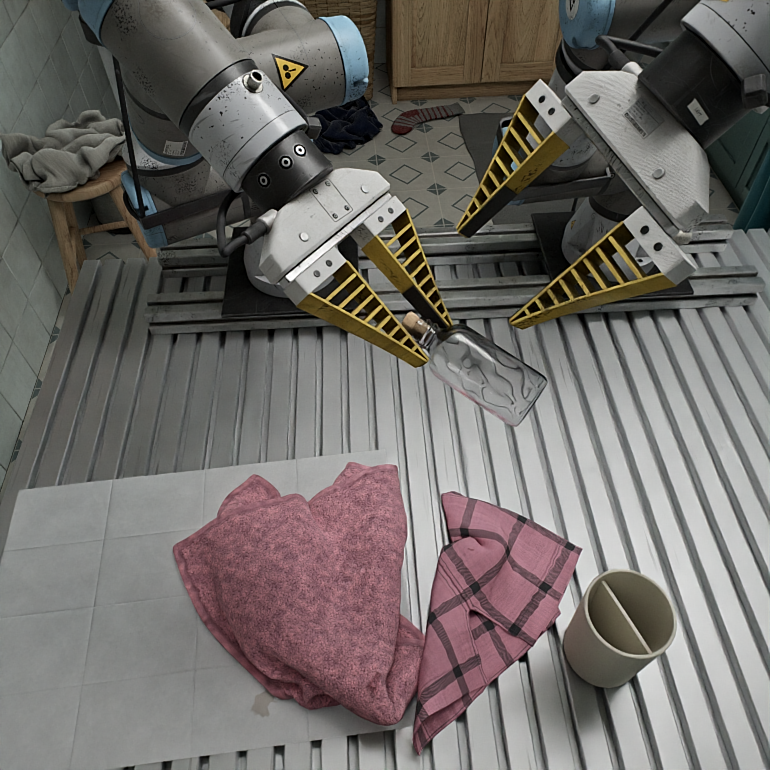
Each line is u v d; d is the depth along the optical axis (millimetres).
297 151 399
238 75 388
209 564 681
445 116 2600
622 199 808
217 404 824
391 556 650
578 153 714
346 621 614
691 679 615
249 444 786
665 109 342
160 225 721
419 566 688
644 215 341
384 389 834
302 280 394
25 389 1753
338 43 493
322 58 491
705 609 656
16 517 730
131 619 658
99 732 595
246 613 618
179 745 588
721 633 650
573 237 889
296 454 776
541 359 861
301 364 862
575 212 975
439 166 2419
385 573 639
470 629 633
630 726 592
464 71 2587
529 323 390
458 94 2706
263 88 394
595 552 707
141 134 486
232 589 640
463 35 2487
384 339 420
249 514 691
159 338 894
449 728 593
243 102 386
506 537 687
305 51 486
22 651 640
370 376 863
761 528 708
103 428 815
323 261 406
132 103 445
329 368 857
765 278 948
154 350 881
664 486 755
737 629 643
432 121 2610
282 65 482
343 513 702
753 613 653
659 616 569
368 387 852
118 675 625
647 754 578
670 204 331
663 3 501
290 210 401
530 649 634
